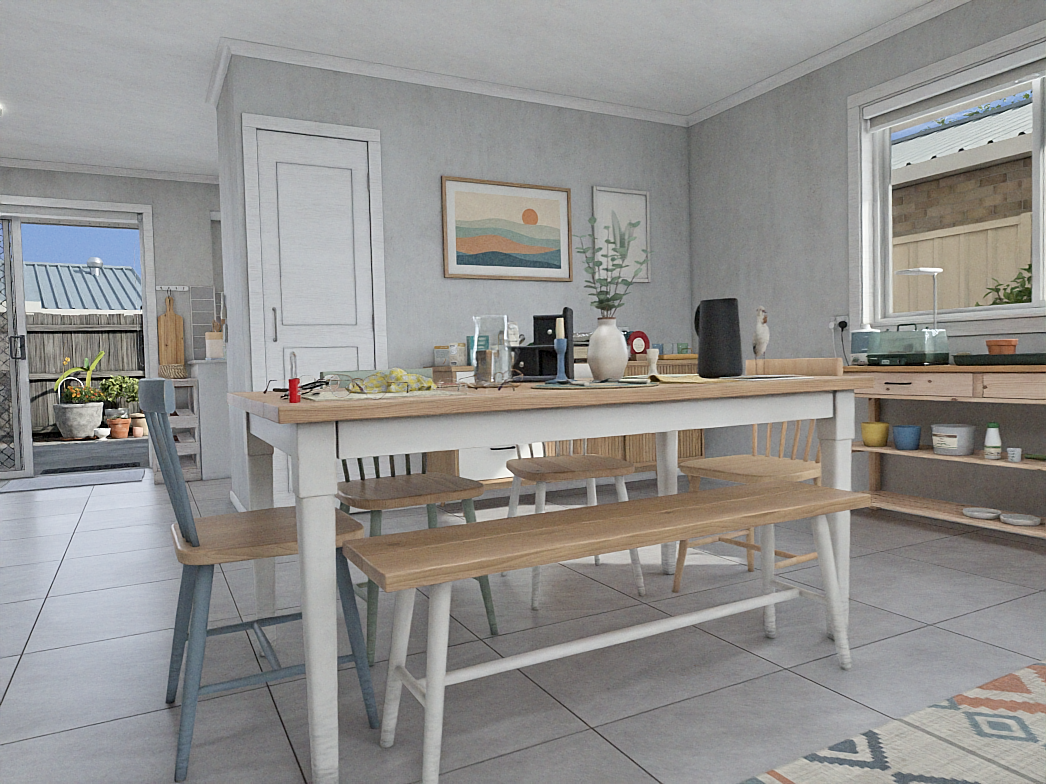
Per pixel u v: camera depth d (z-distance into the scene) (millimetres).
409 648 2093
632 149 4789
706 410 1807
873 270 3874
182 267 6094
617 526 1598
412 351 4118
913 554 2922
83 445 8134
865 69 3775
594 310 4679
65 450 7660
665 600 2448
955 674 1834
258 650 2080
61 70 3922
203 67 3931
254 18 3395
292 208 3801
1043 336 3081
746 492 1954
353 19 3430
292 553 1540
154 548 3346
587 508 1799
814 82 4060
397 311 4072
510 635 2172
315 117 3842
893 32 3621
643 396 1660
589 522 1644
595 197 4635
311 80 3828
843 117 3903
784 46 3857
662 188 4910
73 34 3508
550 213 4499
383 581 1283
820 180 4051
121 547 3382
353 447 1399
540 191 4463
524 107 4413
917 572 2684
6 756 1559
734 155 4623
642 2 3339
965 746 1491
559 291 4555
